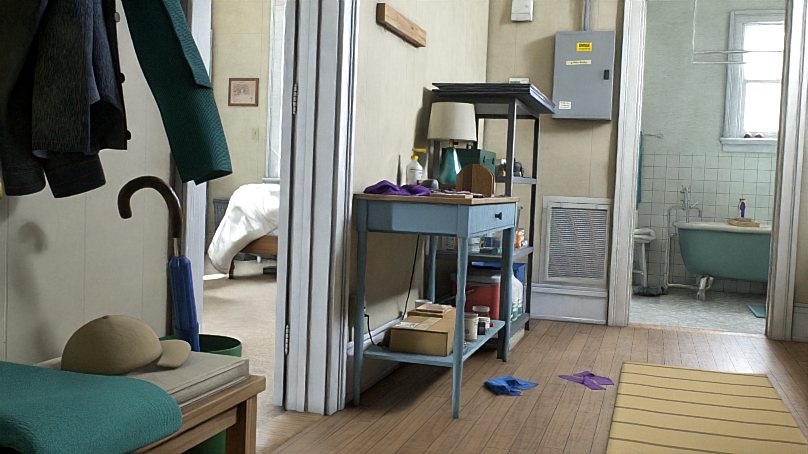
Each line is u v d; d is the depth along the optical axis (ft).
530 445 8.693
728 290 23.135
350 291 10.101
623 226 16.443
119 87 4.739
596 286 16.696
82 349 4.408
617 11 16.374
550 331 15.657
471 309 13.333
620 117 16.330
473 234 9.762
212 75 27.762
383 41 10.780
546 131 16.888
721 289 23.190
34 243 4.873
